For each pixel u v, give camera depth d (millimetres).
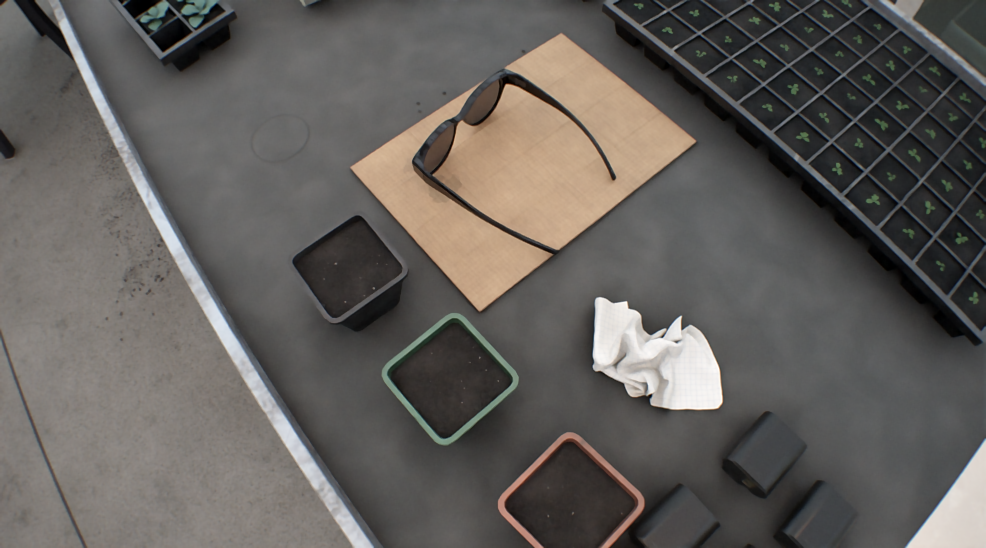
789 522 458
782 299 570
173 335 1418
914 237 545
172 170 648
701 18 668
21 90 1804
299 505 1250
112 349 1404
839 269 582
